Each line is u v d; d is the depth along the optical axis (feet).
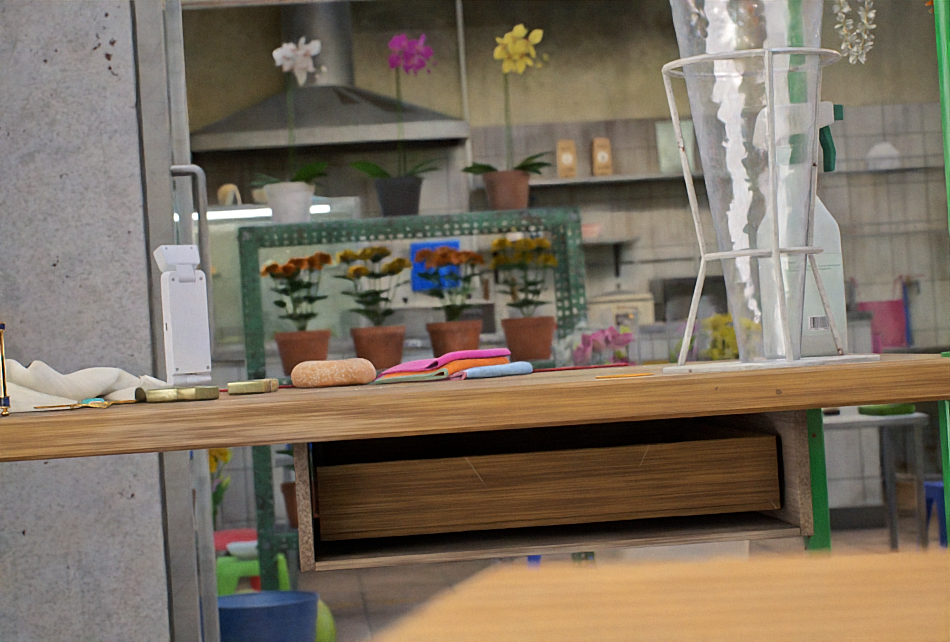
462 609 1.362
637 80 34.076
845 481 26.908
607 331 13.370
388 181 17.192
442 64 33.816
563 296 17.886
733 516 6.411
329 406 5.514
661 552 13.330
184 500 10.059
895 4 34.455
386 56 33.737
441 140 33.744
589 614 1.298
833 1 34.369
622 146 34.004
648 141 34.040
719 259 6.155
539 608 1.343
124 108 10.068
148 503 10.045
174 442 5.479
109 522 10.028
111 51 10.067
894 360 5.730
